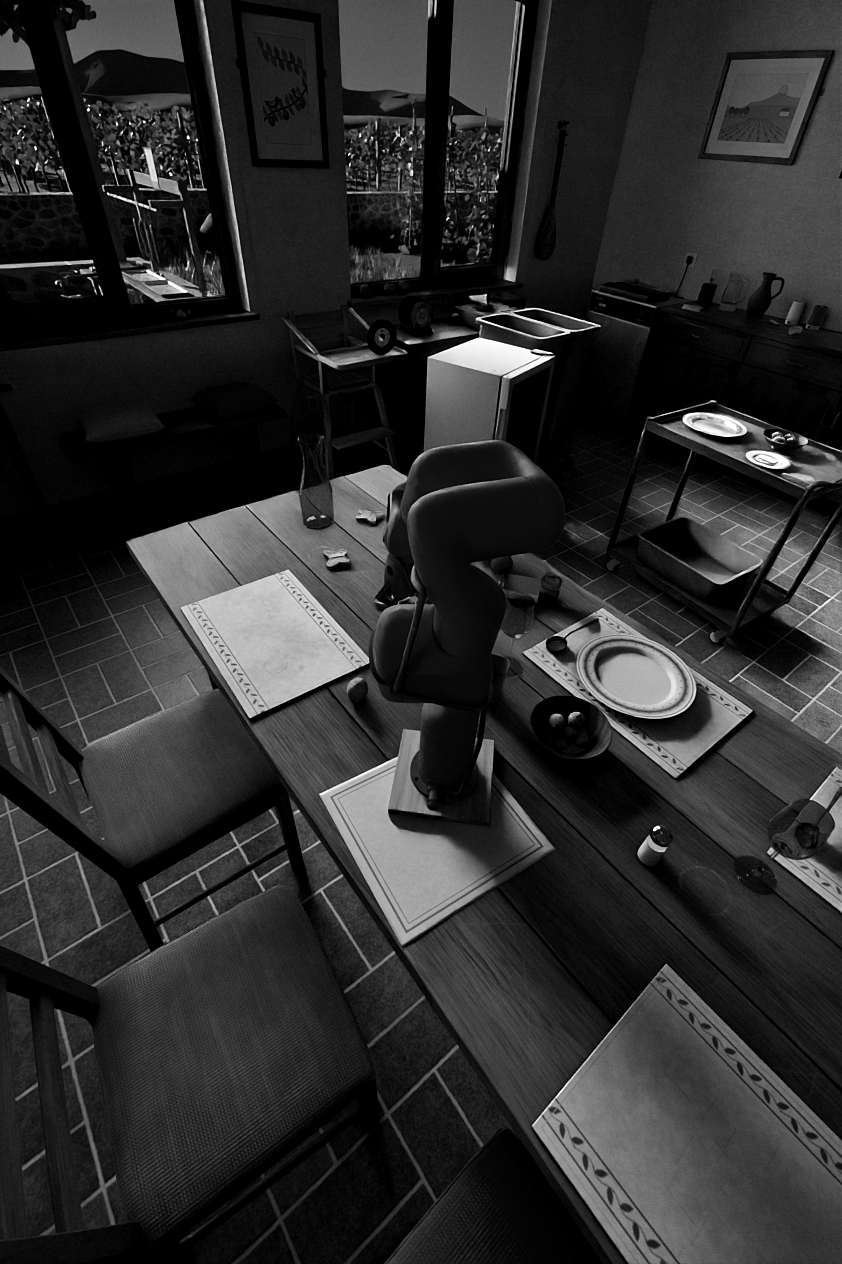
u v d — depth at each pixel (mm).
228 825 1315
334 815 975
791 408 3325
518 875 912
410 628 708
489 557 609
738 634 2568
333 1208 1146
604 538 3130
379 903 867
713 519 3355
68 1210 693
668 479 3727
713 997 792
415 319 3370
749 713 1190
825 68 2977
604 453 3985
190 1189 827
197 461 3332
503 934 843
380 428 3355
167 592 1407
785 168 3290
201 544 1571
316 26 2528
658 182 3846
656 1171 652
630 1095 702
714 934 856
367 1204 1153
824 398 3180
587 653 1276
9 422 2431
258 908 1127
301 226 2967
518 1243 801
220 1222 1005
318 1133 1229
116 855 1156
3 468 2746
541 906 876
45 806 952
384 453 3807
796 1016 780
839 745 2112
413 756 1056
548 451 3598
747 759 1106
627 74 3657
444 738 888
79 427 2851
